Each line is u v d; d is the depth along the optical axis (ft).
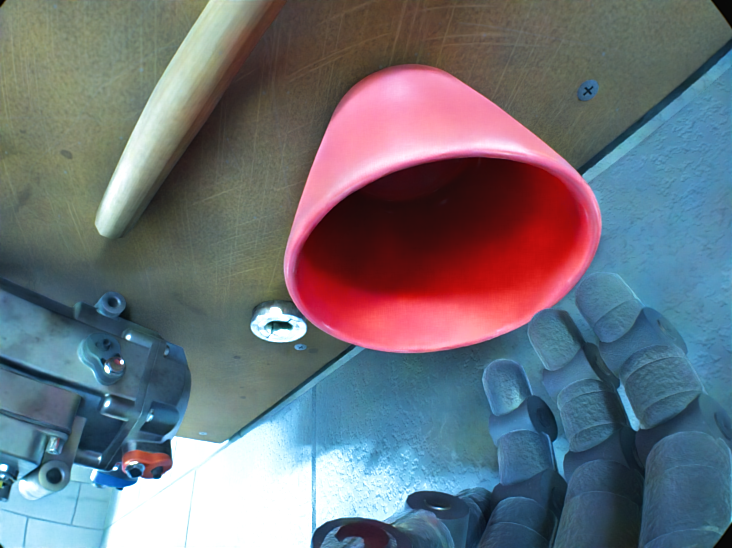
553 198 0.444
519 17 0.499
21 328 0.666
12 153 0.595
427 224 0.680
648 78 0.567
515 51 0.536
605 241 0.653
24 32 0.449
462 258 0.617
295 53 0.525
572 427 0.325
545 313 0.391
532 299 0.513
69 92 0.531
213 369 1.245
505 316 0.539
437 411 0.846
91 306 0.851
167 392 0.840
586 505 0.249
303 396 1.397
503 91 0.585
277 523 1.241
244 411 1.546
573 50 0.535
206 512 1.840
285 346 1.156
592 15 0.494
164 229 0.764
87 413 0.730
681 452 0.206
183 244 0.800
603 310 0.313
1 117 0.541
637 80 0.571
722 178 0.511
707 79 0.568
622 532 0.220
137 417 0.768
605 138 0.657
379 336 0.556
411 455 0.863
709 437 0.207
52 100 0.536
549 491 0.319
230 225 0.768
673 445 0.216
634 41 0.521
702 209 0.528
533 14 0.495
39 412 0.614
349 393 1.157
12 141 0.578
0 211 0.687
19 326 0.665
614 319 0.305
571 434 0.326
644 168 0.629
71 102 0.543
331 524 0.282
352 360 1.207
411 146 0.319
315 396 1.342
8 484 0.612
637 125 0.664
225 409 1.520
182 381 0.882
